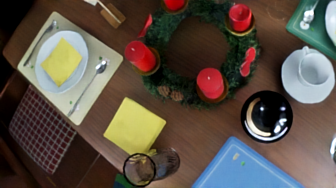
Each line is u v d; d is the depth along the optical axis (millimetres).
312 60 574
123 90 745
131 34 772
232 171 620
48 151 1089
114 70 759
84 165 1065
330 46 603
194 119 676
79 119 762
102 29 804
